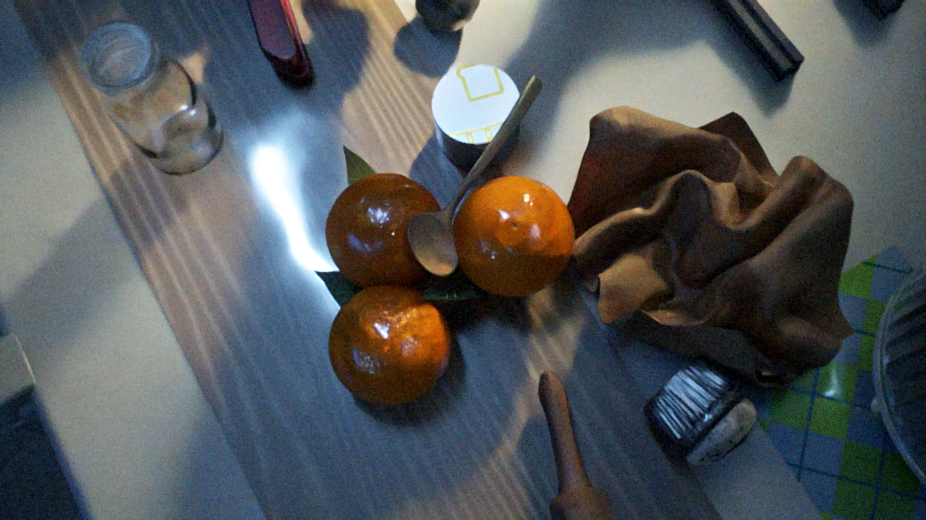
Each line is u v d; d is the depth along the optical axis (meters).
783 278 0.617
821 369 0.659
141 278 0.691
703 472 0.642
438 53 0.738
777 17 0.739
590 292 0.680
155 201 0.707
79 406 0.666
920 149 0.705
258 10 0.715
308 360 0.670
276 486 0.645
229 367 0.670
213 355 0.673
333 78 0.733
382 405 0.624
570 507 0.601
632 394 0.657
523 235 0.600
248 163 0.714
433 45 0.740
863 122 0.712
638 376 0.662
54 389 0.670
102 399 0.667
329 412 0.659
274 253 0.693
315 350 0.672
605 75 0.729
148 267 0.693
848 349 0.662
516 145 0.714
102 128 0.726
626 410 0.654
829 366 0.659
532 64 0.733
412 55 0.737
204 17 0.751
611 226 0.659
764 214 0.621
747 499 0.636
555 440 0.625
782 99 0.719
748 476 0.640
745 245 0.629
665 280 0.671
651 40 0.736
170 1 0.756
